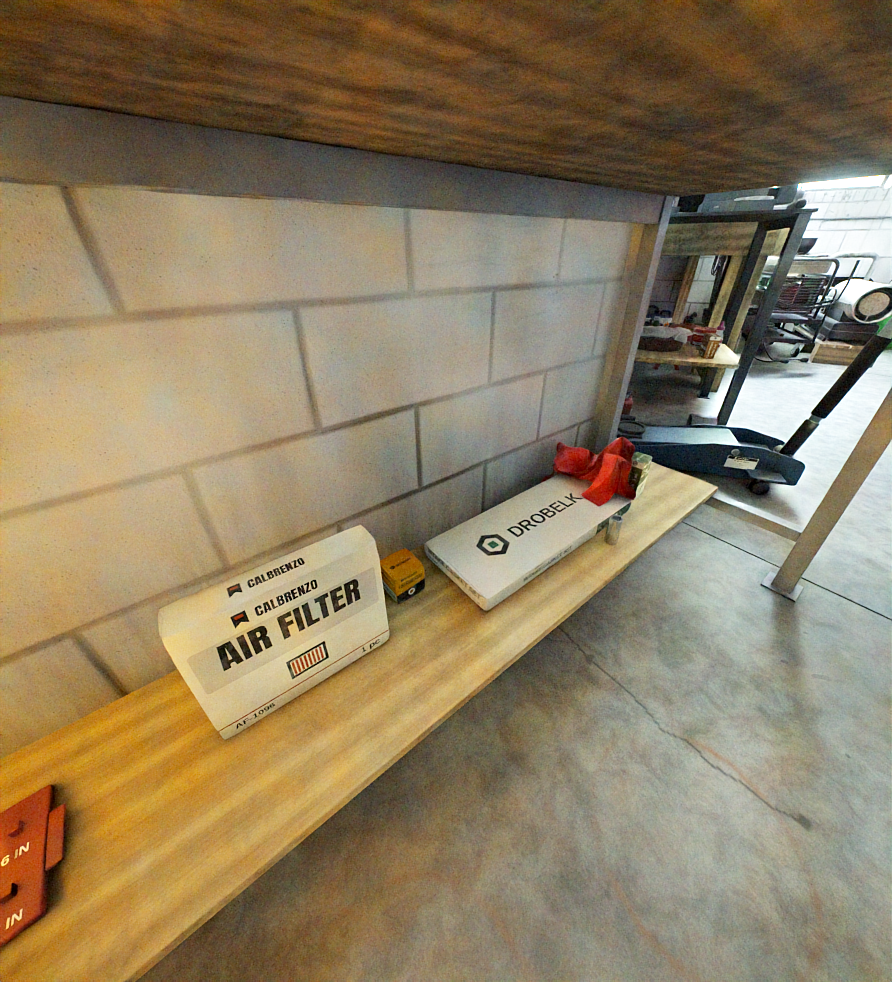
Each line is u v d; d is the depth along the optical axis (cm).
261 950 45.7
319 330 58.4
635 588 94.2
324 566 46.8
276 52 23.6
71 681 56.5
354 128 38.1
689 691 72.1
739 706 69.7
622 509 87.5
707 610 88.3
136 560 55.5
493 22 20.7
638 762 62.2
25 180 31.9
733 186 74.9
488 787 59.4
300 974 44.1
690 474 141.8
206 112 33.4
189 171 37.4
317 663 53.0
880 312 254.0
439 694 53.5
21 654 51.5
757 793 58.5
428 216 61.8
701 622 85.4
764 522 91.5
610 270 97.0
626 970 44.2
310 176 43.6
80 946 34.3
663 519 88.0
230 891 37.2
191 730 49.7
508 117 35.3
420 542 93.7
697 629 83.9
